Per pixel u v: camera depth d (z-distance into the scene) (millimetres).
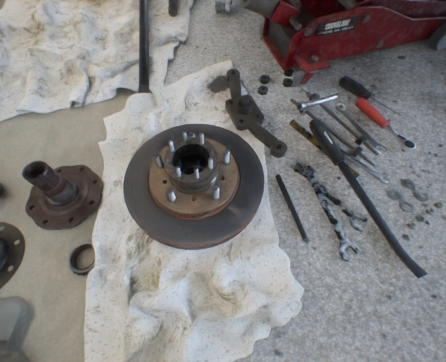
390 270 501
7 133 669
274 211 561
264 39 834
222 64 807
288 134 671
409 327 453
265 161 621
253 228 535
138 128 651
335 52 765
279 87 762
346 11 659
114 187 584
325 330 448
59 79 767
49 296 475
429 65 818
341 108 710
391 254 516
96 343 434
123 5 961
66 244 524
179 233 494
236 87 724
